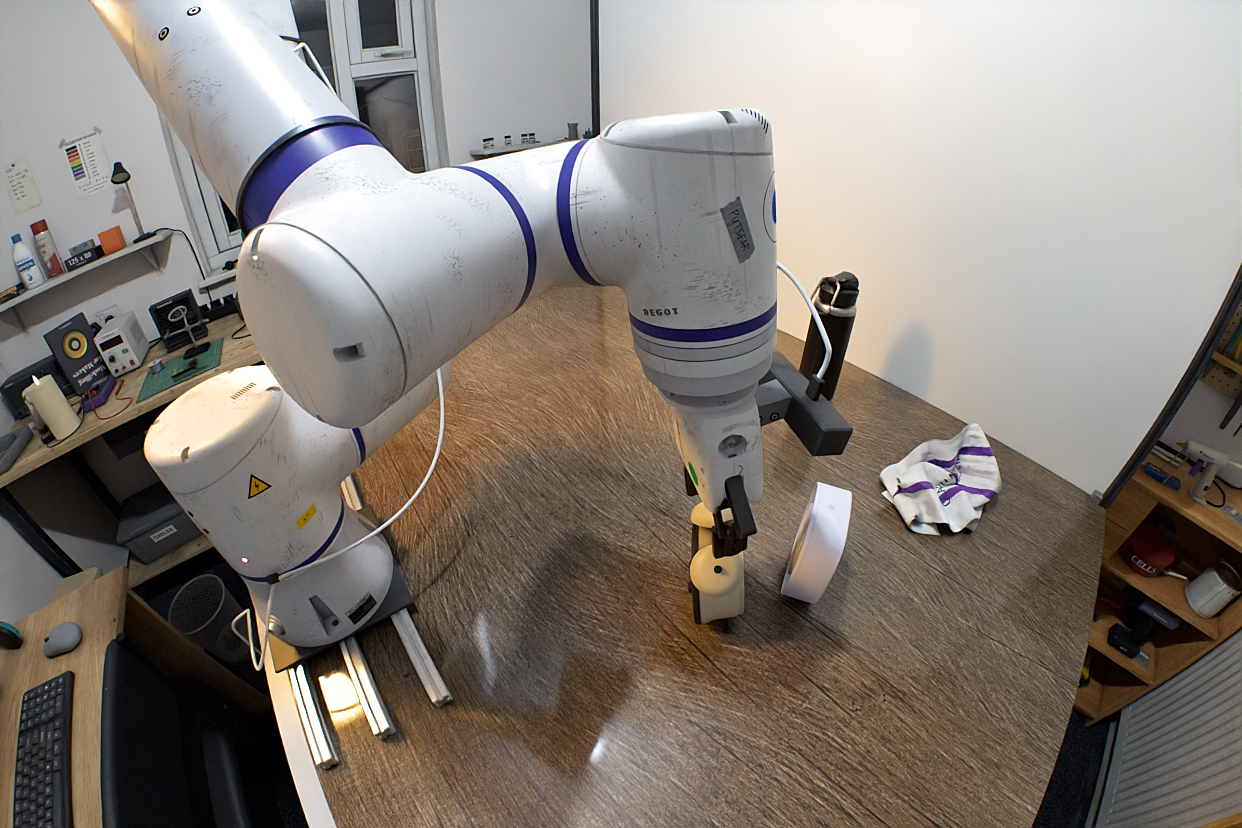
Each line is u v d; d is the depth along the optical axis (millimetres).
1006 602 479
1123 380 524
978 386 762
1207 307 375
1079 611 444
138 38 124
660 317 262
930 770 330
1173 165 350
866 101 703
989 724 355
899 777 331
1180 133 322
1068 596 467
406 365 173
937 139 637
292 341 155
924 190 701
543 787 346
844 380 932
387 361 160
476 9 1422
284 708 373
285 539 361
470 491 670
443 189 191
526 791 341
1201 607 602
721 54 883
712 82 941
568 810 329
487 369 959
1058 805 727
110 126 780
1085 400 591
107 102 736
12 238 634
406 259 162
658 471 712
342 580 429
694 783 351
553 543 597
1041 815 722
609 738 390
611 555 583
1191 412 709
